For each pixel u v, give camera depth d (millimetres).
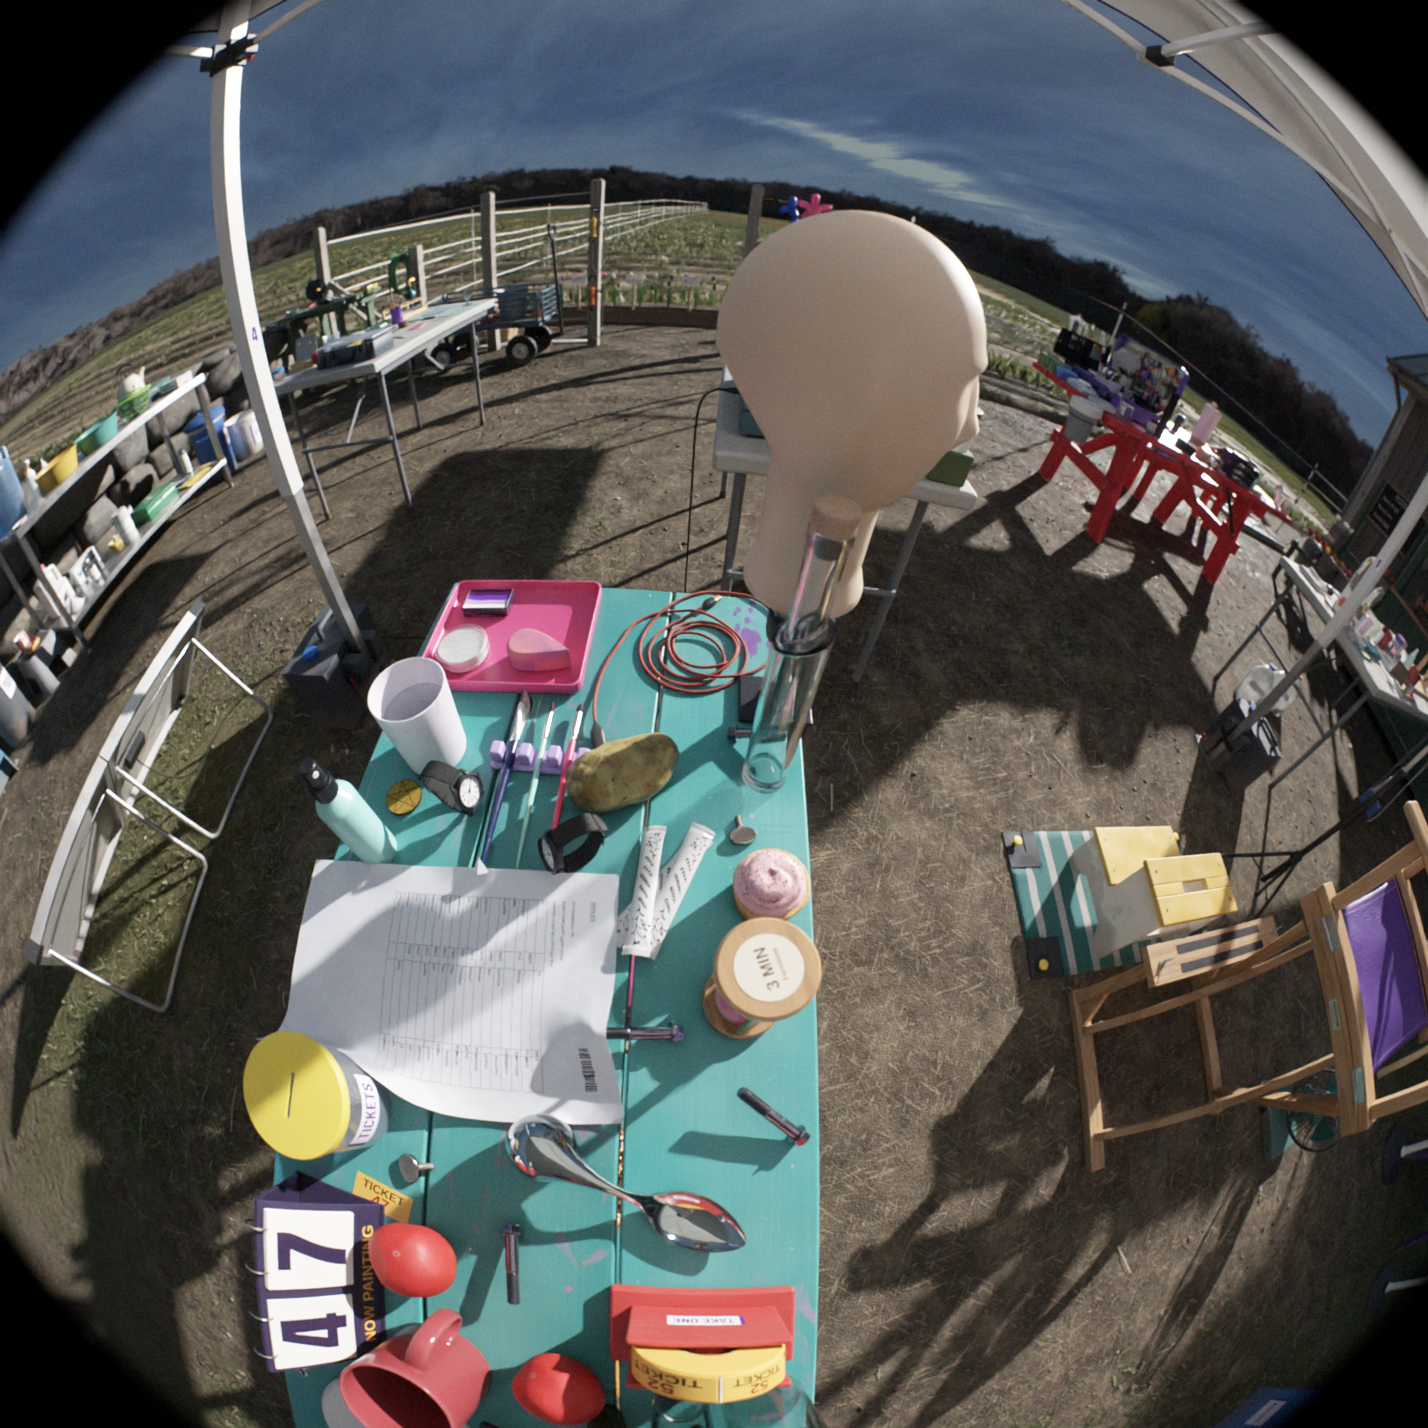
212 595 1617
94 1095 484
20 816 813
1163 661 1985
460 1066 329
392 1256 186
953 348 235
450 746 464
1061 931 1199
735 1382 146
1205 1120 845
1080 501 2922
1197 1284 517
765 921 307
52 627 1155
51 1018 525
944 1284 672
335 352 1328
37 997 528
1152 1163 797
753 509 2185
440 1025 345
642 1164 307
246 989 855
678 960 407
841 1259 722
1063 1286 625
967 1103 939
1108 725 1677
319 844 1116
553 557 1856
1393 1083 699
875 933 1176
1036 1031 1041
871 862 1285
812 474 316
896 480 314
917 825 1360
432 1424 100
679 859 441
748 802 501
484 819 465
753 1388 145
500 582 627
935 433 281
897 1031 1039
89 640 1381
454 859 431
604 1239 266
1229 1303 423
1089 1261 656
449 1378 133
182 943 850
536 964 389
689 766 517
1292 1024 982
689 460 2419
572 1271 245
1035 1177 819
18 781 880
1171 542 2914
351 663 1222
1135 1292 564
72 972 651
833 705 1573
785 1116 339
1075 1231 717
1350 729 2063
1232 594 2675
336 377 1355
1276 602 1565
